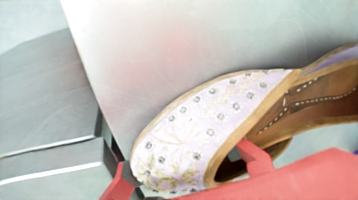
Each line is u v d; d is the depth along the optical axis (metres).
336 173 0.070
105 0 0.100
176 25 0.117
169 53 0.126
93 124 0.211
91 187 0.181
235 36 0.130
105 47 0.114
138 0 0.105
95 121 0.216
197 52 0.130
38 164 0.167
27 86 0.327
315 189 0.070
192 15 0.116
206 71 0.139
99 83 0.126
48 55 0.467
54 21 0.843
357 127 0.252
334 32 0.146
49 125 0.219
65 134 0.202
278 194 0.077
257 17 0.125
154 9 0.109
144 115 0.148
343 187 0.065
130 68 0.126
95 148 0.180
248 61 0.143
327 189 0.068
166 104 0.147
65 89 0.290
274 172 0.086
